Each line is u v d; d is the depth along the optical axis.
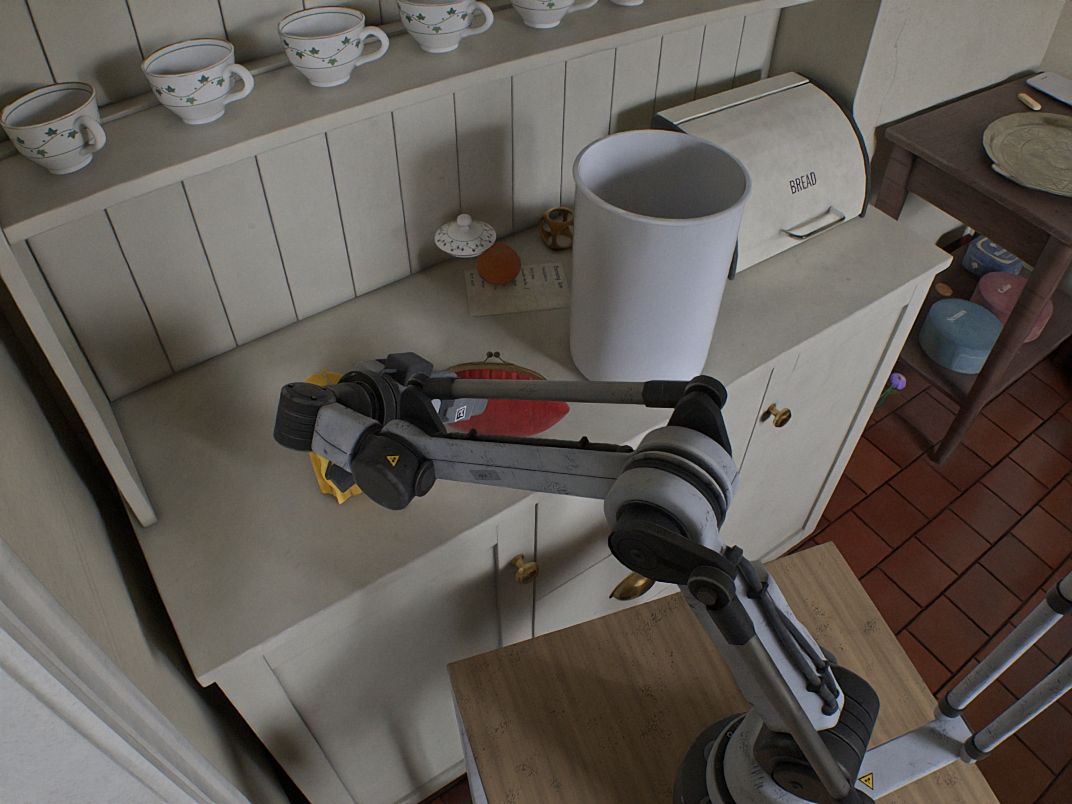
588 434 0.959
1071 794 1.468
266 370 1.028
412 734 1.203
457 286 1.145
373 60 0.809
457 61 0.806
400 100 0.762
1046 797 1.468
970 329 1.968
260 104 0.743
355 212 1.032
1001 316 2.034
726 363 1.044
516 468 0.564
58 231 0.808
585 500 1.012
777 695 0.449
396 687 1.060
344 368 1.031
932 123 1.744
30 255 0.782
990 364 1.779
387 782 1.279
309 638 0.838
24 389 0.786
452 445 0.588
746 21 1.218
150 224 0.870
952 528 1.921
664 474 0.446
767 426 1.223
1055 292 2.225
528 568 0.979
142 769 0.489
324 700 0.965
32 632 0.396
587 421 0.973
